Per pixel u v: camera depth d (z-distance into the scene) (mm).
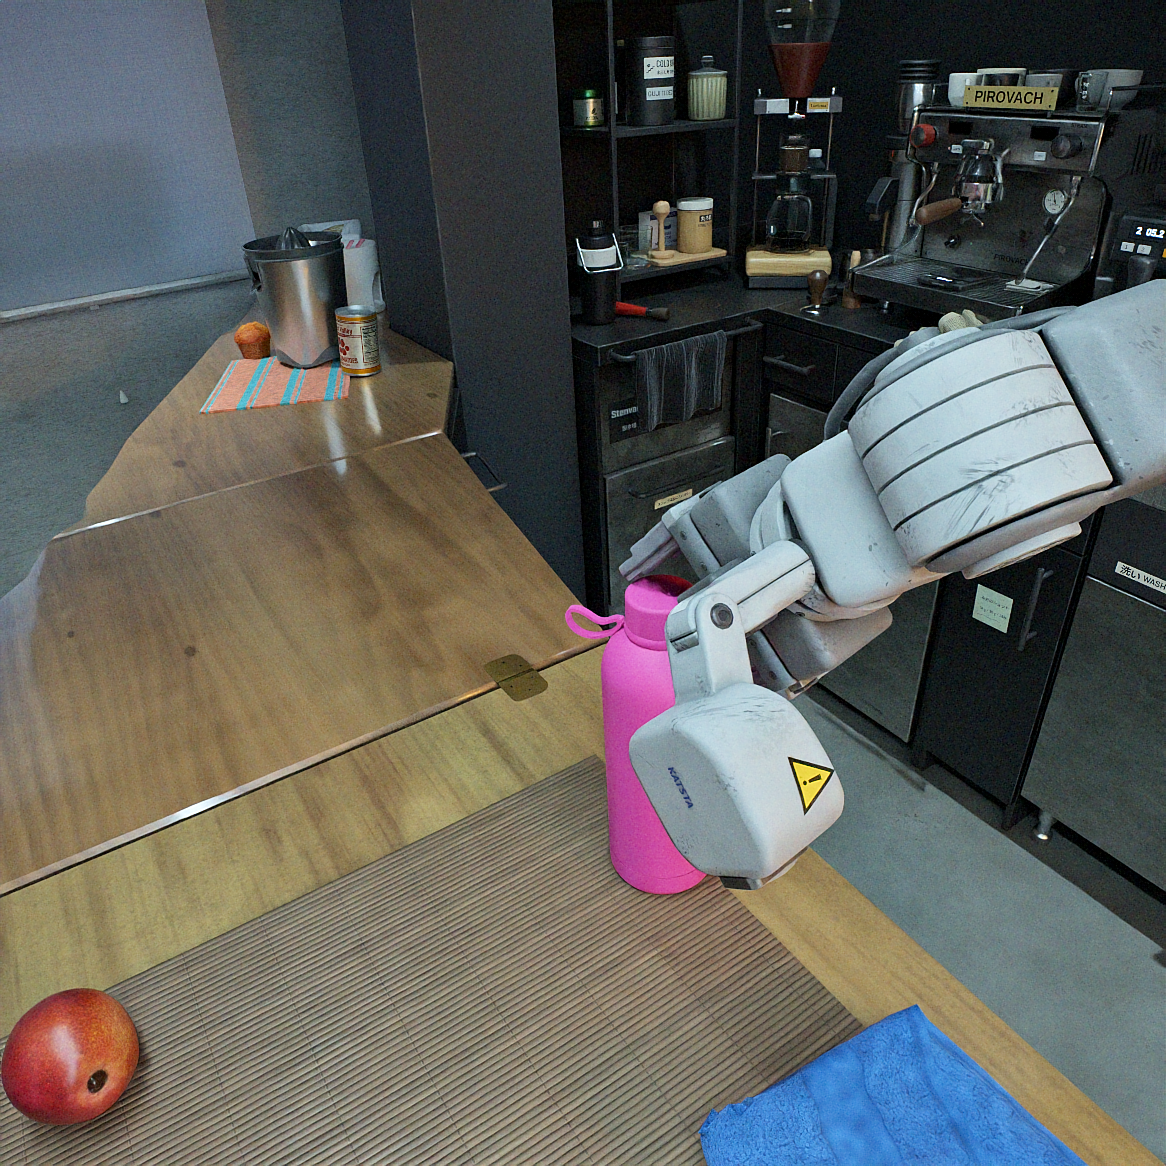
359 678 802
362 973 536
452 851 618
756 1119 415
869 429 295
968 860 1747
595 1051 488
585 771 681
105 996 470
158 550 1035
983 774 1787
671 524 421
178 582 967
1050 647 1554
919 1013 456
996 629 1643
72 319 2211
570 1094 467
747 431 2046
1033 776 1677
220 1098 471
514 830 632
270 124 2274
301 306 1538
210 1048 497
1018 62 1827
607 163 2188
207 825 653
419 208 1534
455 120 1435
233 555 1015
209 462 1260
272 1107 466
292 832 644
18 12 1839
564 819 639
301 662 827
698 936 549
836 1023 494
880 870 1738
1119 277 1477
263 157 2298
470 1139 449
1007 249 1682
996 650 1659
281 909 580
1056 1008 1465
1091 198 1516
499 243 1571
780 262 1976
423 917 570
